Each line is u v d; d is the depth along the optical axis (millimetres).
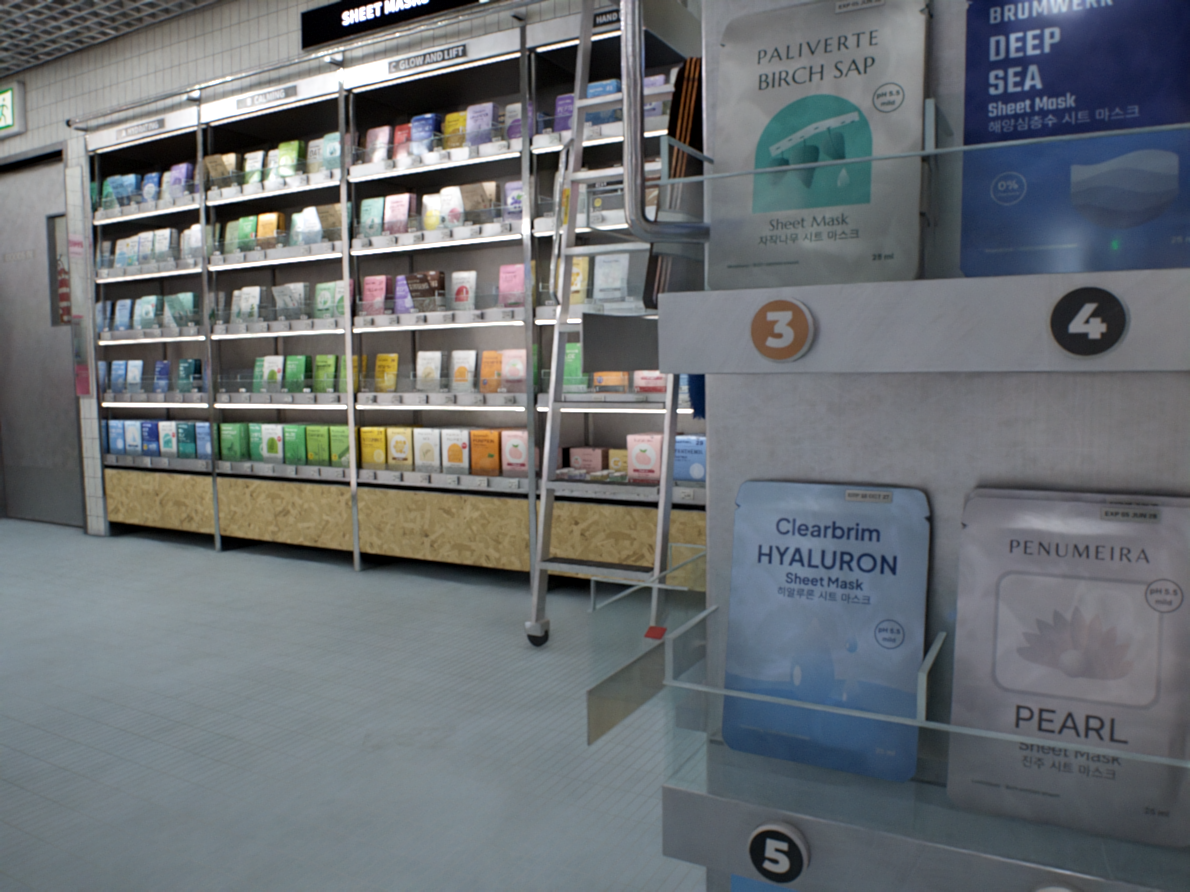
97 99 4448
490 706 2286
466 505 3518
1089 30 434
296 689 2418
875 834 456
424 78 3537
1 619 3114
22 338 5125
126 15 4100
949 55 500
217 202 4076
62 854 1573
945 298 419
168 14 4078
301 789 1834
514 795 1804
